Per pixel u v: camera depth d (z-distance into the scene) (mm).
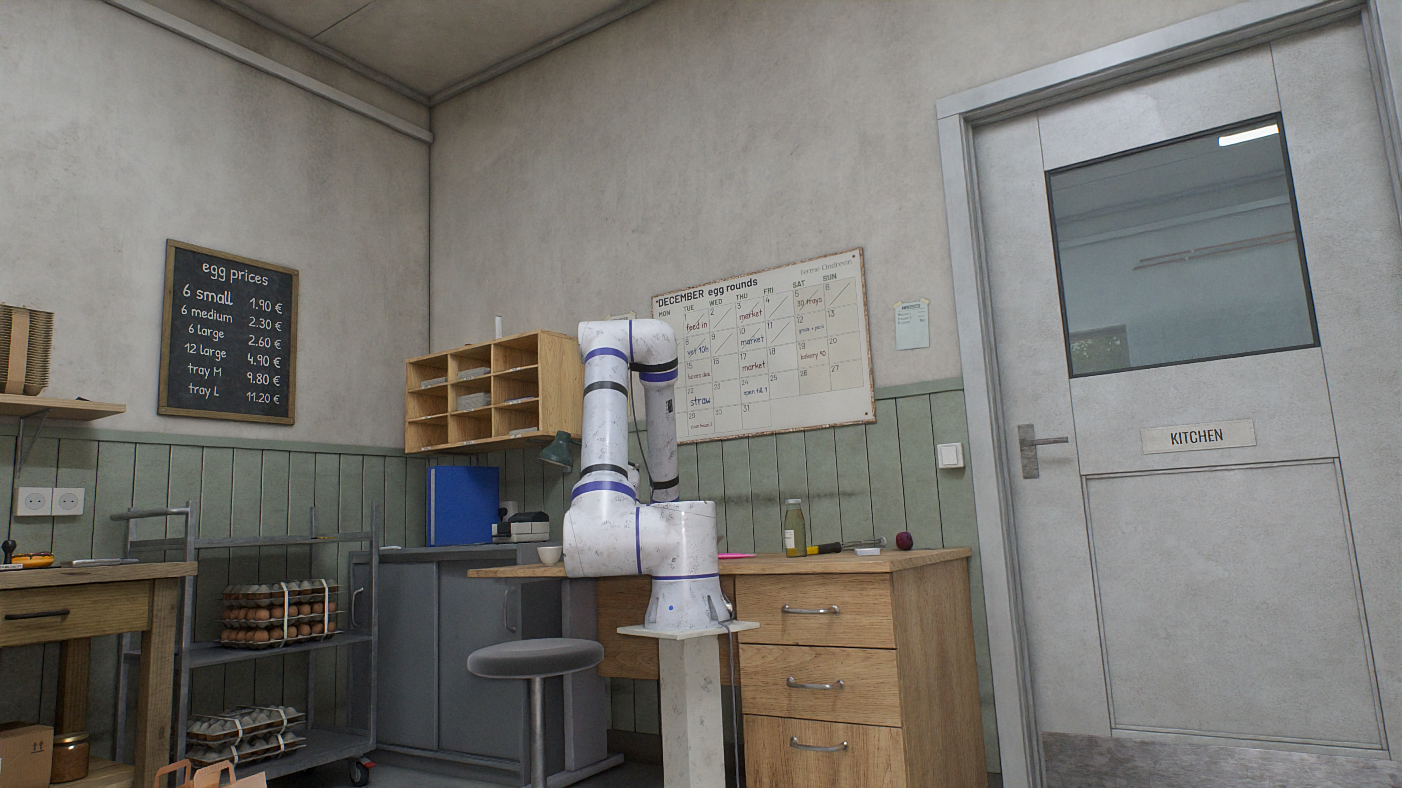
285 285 3288
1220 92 2270
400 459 3651
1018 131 2558
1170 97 2336
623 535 1878
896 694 1837
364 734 2940
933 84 2646
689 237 3109
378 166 3750
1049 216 2483
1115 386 2336
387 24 3432
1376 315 2035
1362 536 2006
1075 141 2463
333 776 2994
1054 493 2393
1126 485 2305
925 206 2617
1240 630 2128
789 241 2873
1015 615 2353
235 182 3181
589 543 1873
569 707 2794
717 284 3004
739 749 2768
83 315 2697
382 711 3146
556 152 3541
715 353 2978
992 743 2342
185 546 2478
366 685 3213
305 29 3439
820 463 2720
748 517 2845
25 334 2355
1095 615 2303
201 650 2772
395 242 3776
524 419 3329
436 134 4001
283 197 3340
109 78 2852
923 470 2531
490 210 3732
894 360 2620
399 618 3149
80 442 2645
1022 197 2530
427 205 3960
